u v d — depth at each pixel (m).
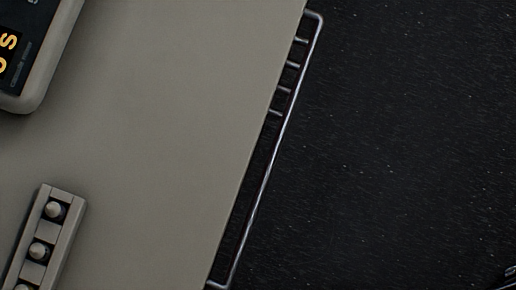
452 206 1.692
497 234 1.684
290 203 1.681
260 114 0.789
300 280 1.651
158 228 0.764
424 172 1.704
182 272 0.757
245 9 0.809
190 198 0.771
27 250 0.733
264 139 1.704
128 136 0.780
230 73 0.796
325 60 1.743
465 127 1.727
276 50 0.802
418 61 1.751
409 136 1.718
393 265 1.664
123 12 0.804
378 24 1.763
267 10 0.810
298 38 0.985
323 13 1.763
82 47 0.795
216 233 0.765
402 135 1.718
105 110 0.784
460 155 1.714
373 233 1.675
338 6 1.768
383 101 1.730
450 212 1.690
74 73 0.790
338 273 1.657
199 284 0.755
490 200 1.698
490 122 1.731
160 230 0.764
